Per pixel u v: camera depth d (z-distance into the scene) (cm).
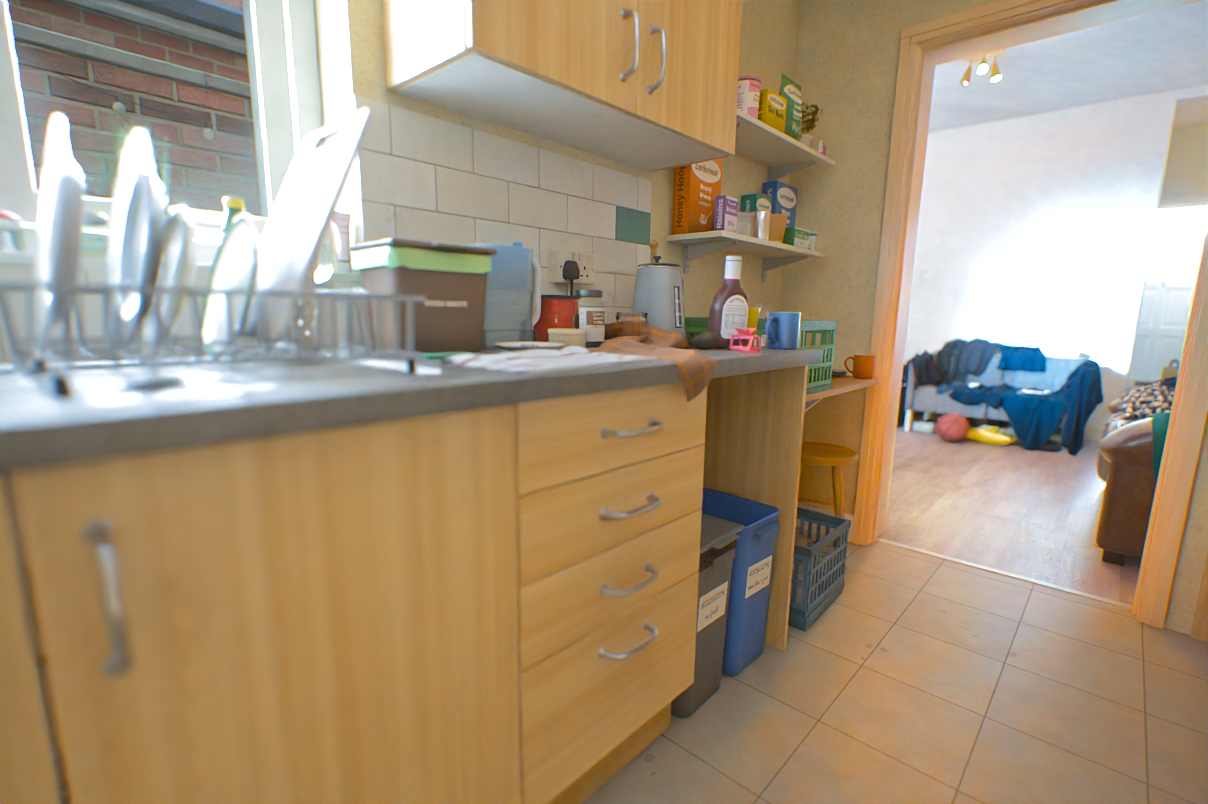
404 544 70.9
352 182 117.3
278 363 67.8
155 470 51.3
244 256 77.0
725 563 142.1
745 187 225.8
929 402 476.7
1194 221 746.5
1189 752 132.4
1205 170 482.2
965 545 250.3
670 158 165.7
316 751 65.9
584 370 87.4
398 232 122.8
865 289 235.9
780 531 164.7
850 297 240.3
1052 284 483.0
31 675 47.0
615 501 100.6
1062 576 221.8
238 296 76.3
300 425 57.0
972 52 218.0
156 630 52.9
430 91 117.8
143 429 47.8
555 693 95.5
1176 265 759.3
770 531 152.5
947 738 135.3
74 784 50.0
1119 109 442.5
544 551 89.2
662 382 101.0
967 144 511.4
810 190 246.1
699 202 190.2
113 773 51.9
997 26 198.3
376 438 66.3
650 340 139.1
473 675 81.9
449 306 110.5
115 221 75.0
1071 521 282.5
